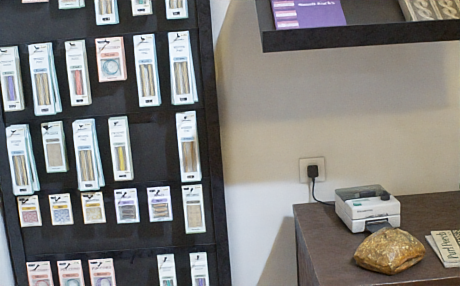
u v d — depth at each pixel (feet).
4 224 7.885
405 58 7.581
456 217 6.998
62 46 7.356
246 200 7.940
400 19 6.330
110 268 7.776
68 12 7.283
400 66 7.602
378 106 7.707
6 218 7.933
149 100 7.311
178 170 7.733
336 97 7.672
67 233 7.888
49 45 7.249
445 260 5.947
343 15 6.319
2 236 7.774
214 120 7.551
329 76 7.613
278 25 6.257
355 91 7.660
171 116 7.570
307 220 7.254
